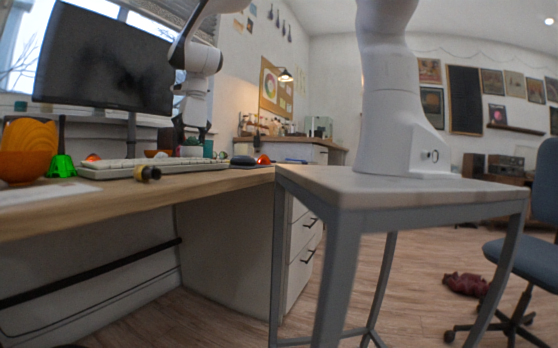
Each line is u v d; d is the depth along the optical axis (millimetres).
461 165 2378
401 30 336
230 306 1023
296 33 2620
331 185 187
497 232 1879
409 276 1286
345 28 2749
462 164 2370
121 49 571
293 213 844
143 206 248
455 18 1809
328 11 2375
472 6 1461
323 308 183
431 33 2310
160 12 893
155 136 991
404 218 177
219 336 814
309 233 1103
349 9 2260
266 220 885
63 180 287
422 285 1154
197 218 1049
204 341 771
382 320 898
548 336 373
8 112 367
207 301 1061
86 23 431
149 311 899
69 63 425
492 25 1594
